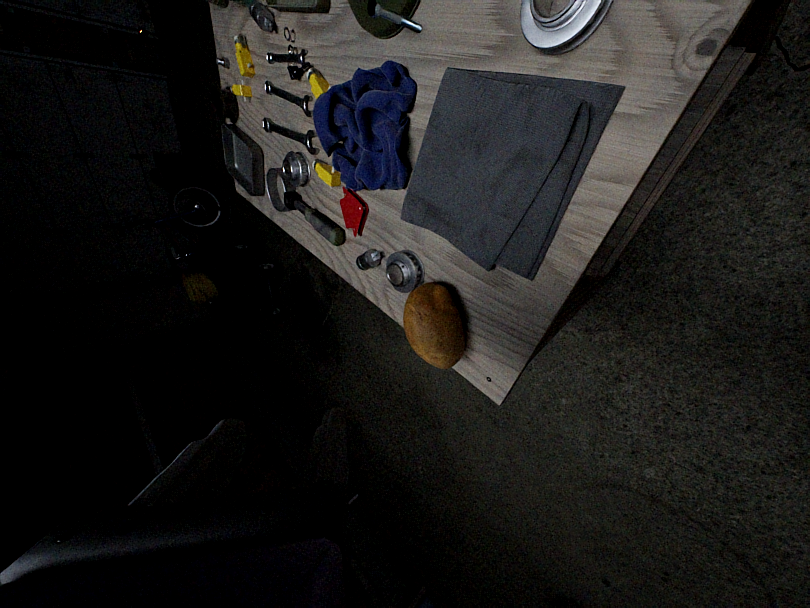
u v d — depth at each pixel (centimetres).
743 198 66.2
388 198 43.6
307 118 51.6
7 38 254.7
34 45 265.3
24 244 323.8
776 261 65.6
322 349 257.7
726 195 67.8
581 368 103.3
